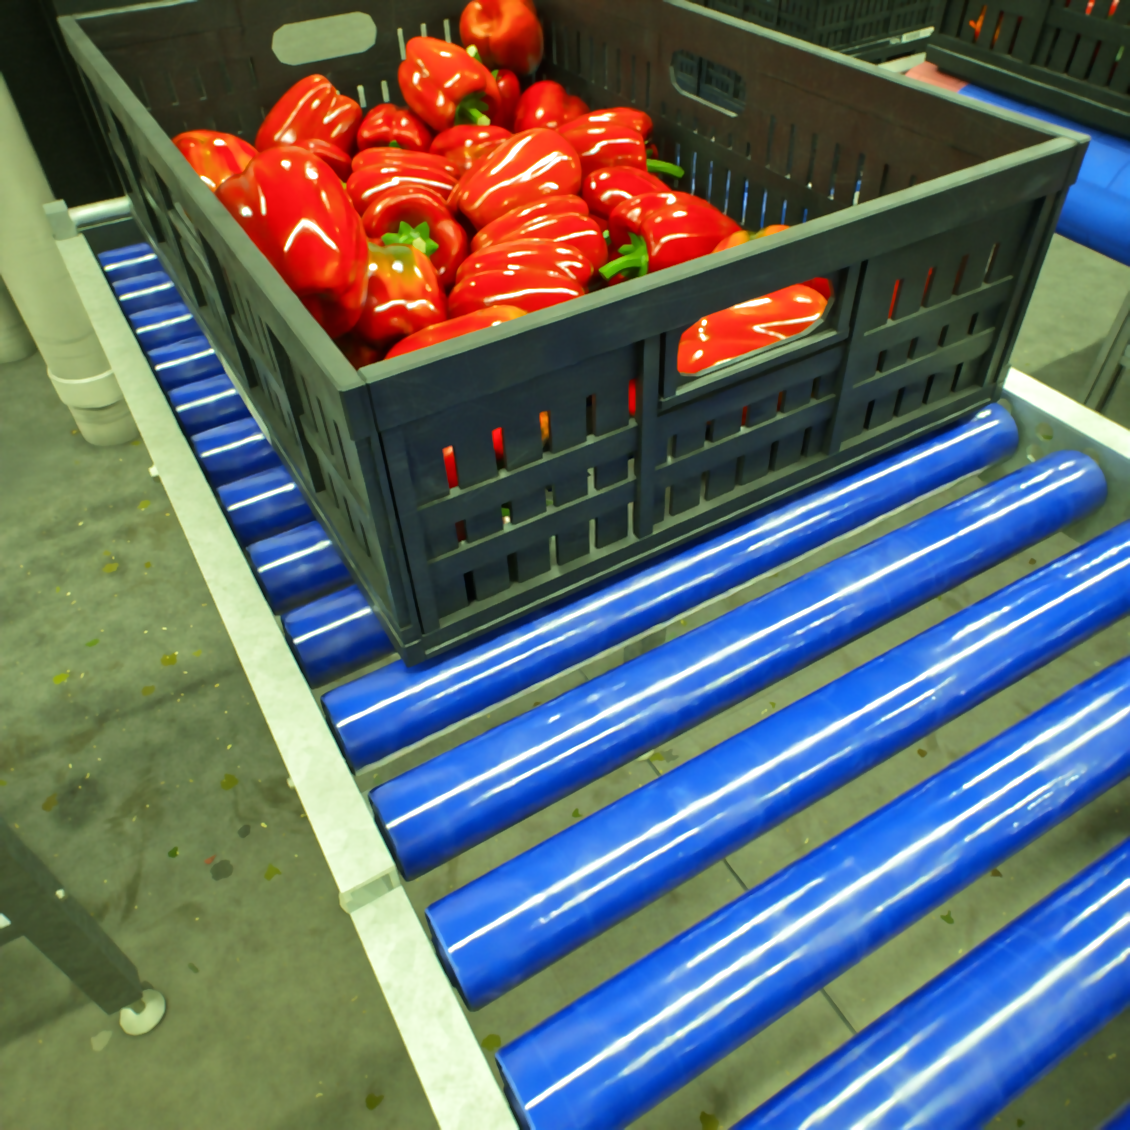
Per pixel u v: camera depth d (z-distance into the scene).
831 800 1.366
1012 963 0.339
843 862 0.368
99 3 1.478
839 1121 0.304
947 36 0.954
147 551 1.763
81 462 1.954
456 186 0.675
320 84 0.769
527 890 0.364
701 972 0.339
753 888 0.372
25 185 1.623
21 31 1.720
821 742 0.411
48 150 1.852
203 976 1.208
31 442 2.004
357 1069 1.127
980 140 0.509
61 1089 1.121
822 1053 1.129
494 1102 0.319
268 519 0.555
